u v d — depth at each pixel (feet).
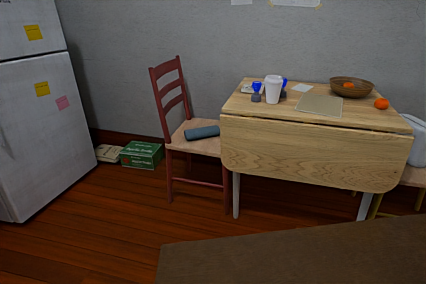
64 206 4.831
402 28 4.182
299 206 4.971
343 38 4.455
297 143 3.403
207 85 5.449
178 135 4.661
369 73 4.590
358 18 4.273
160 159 6.278
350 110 3.579
